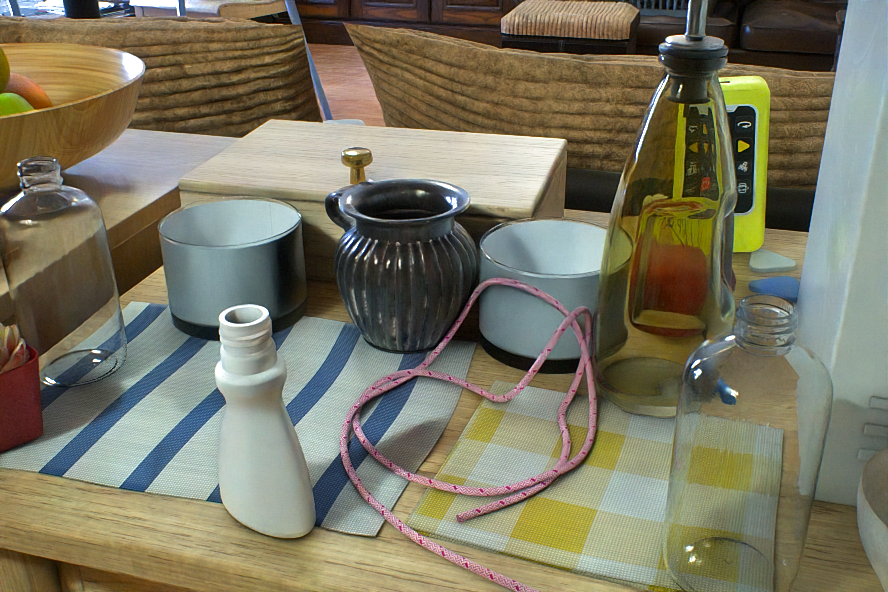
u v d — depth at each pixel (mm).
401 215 647
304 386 588
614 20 3688
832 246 501
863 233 421
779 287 697
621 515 474
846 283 434
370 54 1034
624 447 526
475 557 451
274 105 1127
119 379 597
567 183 944
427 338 611
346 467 508
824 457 474
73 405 571
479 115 1011
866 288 431
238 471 451
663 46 489
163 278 731
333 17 5019
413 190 636
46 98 831
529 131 1000
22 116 685
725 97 701
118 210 749
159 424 552
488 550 454
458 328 655
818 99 915
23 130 693
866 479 430
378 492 494
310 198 696
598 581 436
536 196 679
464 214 671
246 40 1075
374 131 825
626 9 3843
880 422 457
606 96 979
